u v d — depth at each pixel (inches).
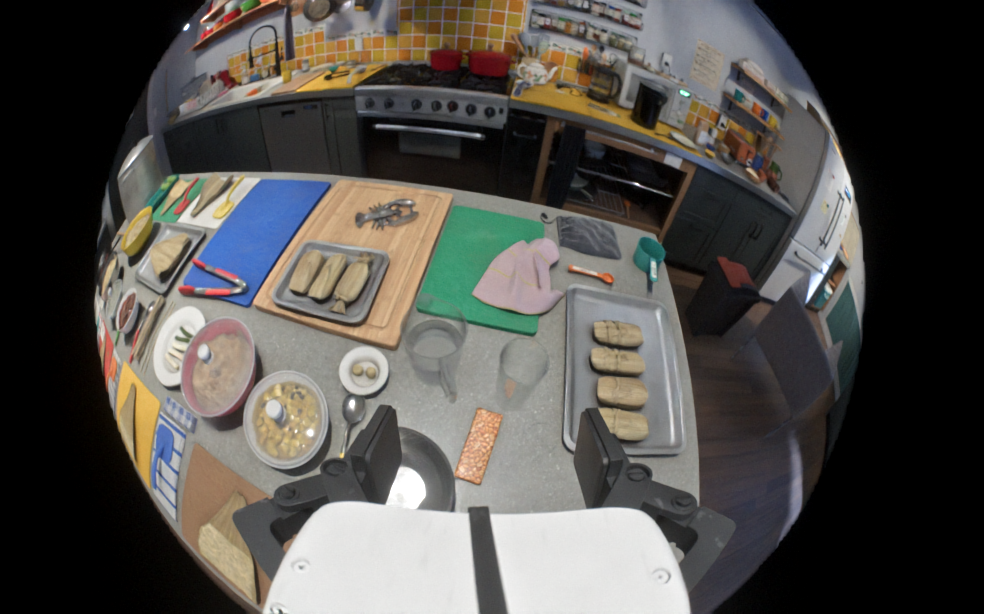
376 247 28.22
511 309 24.99
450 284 26.71
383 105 66.25
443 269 27.67
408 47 77.00
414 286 25.86
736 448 52.38
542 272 28.50
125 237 23.29
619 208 81.71
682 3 49.46
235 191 34.03
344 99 66.01
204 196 32.81
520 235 31.30
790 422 54.33
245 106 65.65
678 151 60.51
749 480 46.23
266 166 82.26
